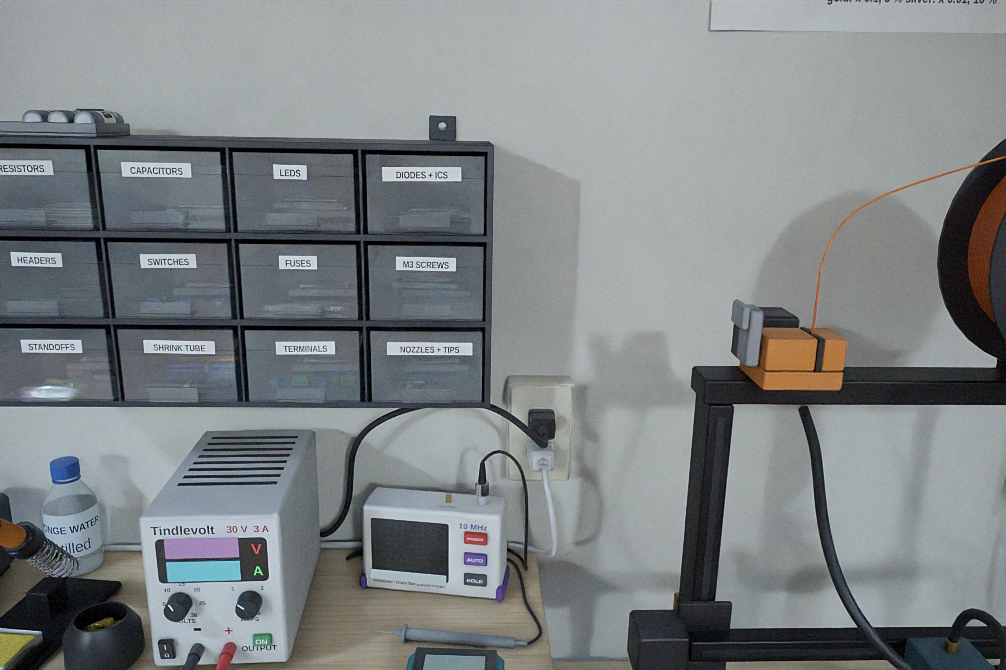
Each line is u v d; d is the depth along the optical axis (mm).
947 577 1004
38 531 755
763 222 877
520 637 781
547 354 906
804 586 999
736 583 994
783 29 824
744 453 948
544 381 891
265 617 710
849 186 871
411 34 812
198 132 829
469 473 940
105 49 804
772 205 873
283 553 699
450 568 834
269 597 705
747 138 853
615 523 965
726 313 903
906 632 661
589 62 827
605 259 881
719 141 853
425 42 815
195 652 699
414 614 814
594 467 945
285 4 800
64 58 805
